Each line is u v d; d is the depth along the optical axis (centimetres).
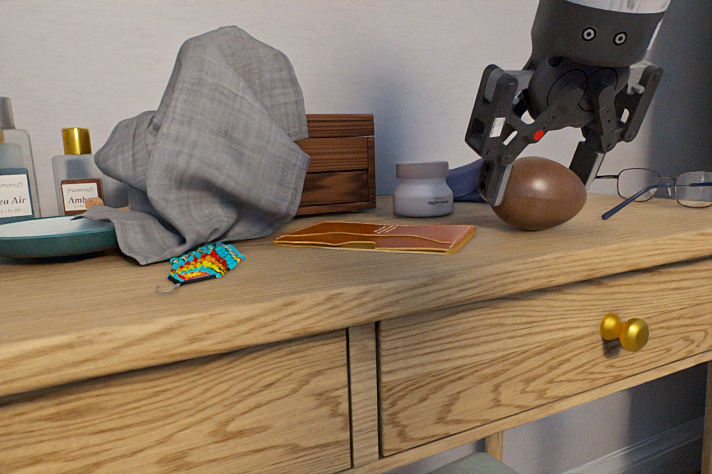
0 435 23.0
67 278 30.6
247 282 28.4
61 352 21.0
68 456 24.3
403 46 75.7
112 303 25.2
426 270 29.8
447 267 30.4
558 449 104.7
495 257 32.6
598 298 39.3
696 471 126.4
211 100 37.8
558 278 33.1
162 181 36.5
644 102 38.0
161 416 26.0
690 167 110.0
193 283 28.5
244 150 37.7
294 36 68.4
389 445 32.6
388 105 76.1
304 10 68.5
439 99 79.8
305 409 29.6
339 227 43.2
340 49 71.5
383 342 31.3
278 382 28.6
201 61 38.0
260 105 38.9
